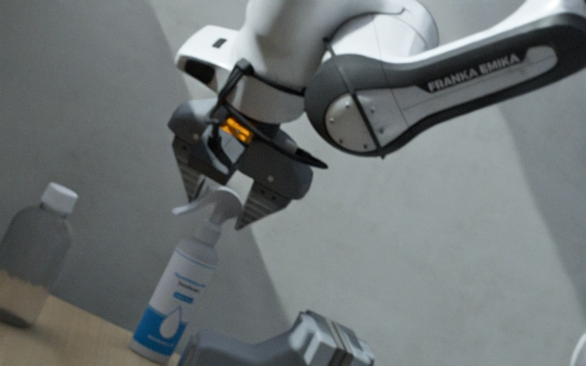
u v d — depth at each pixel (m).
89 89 1.945
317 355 1.527
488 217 1.994
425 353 2.008
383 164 1.978
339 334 1.603
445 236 1.993
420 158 1.981
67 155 1.952
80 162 1.953
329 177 1.976
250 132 1.605
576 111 1.987
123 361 1.660
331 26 1.540
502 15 1.968
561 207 1.999
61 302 1.787
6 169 1.948
